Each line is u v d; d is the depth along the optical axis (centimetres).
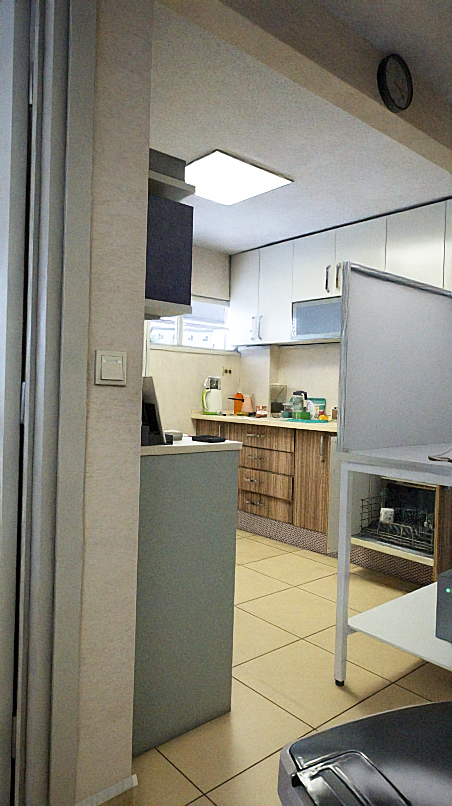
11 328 128.3
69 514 124.2
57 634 123.1
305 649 231.3
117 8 129.7
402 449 219.6
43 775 123.8
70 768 126.2
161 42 199.6
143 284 136.7
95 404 129.0
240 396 497.0
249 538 403.1
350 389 207.8
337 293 407.2
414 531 307.5
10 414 128.8
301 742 82.8
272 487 403.9
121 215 132.1
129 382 134.9
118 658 135.2
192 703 174.0
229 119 254.2
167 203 166.3
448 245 341.8
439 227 346.5
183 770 155.5
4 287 128.5
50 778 123.3
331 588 304.7
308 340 433.9
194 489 172.0
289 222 406.1
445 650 185.3
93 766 131.5
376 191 339.0
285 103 239.1
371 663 220.9
